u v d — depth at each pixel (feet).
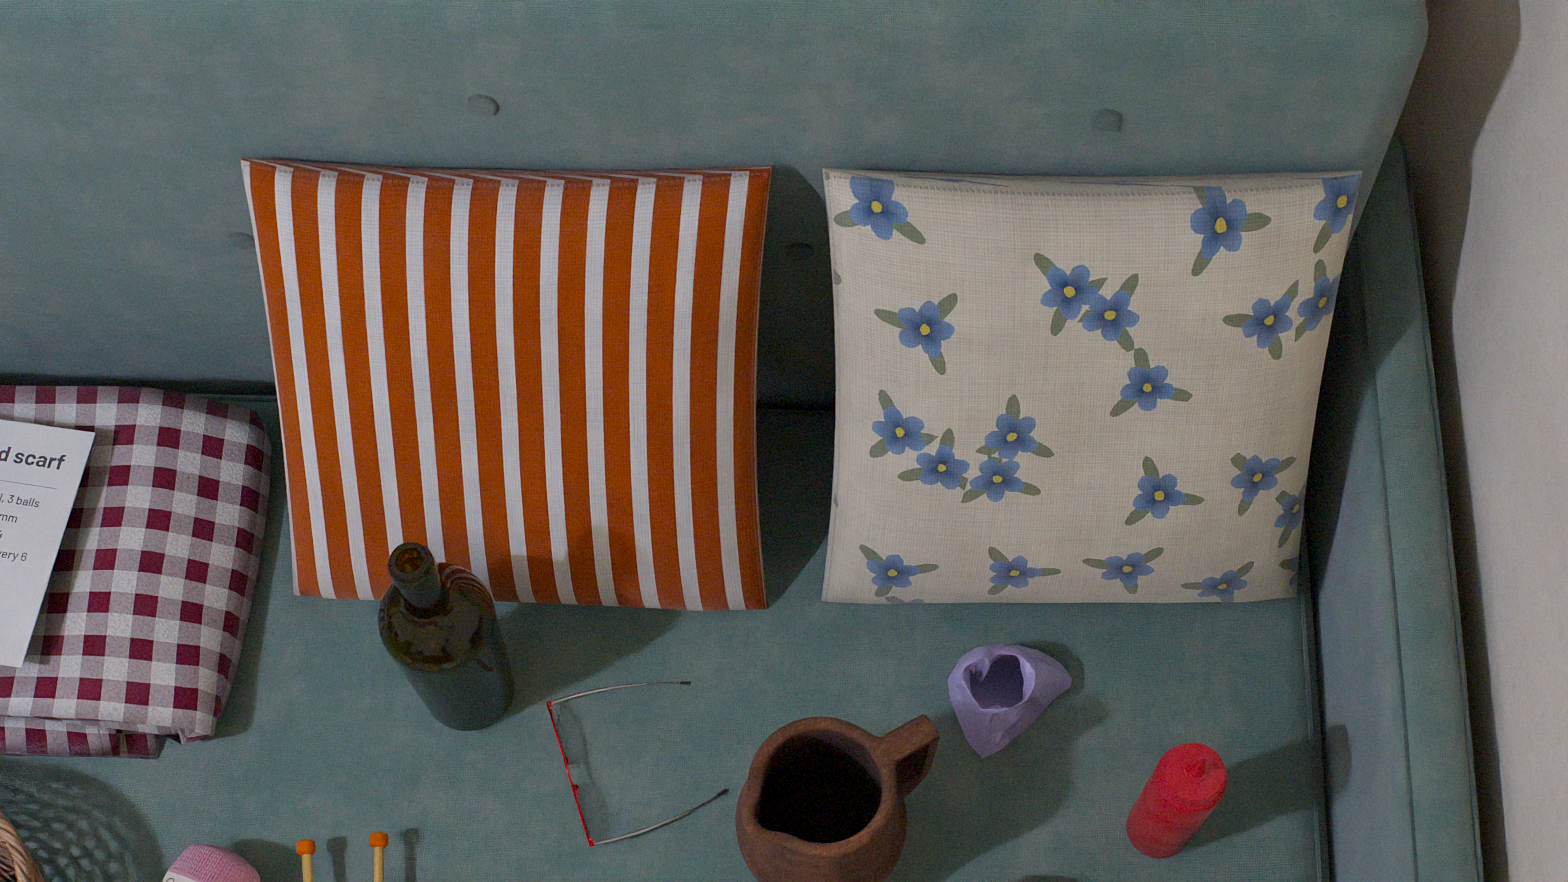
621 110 4.902
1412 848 4.839
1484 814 5.112
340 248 4.974
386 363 5.046
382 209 4.961
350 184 4.981
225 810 5.420
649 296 4.991
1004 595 5.475
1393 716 5.013
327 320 5.029
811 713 5.539
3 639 5.235
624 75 4.789
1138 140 4.944
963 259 4.911
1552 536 4.693
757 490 5.467
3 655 5.217
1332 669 5.580
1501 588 5.053
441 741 5.503
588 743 5.502
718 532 5.369
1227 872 5.360
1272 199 4.918
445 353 5.029
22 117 4.966
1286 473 5.258
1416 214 5.904
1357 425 5.414
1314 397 5.193
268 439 5.805
